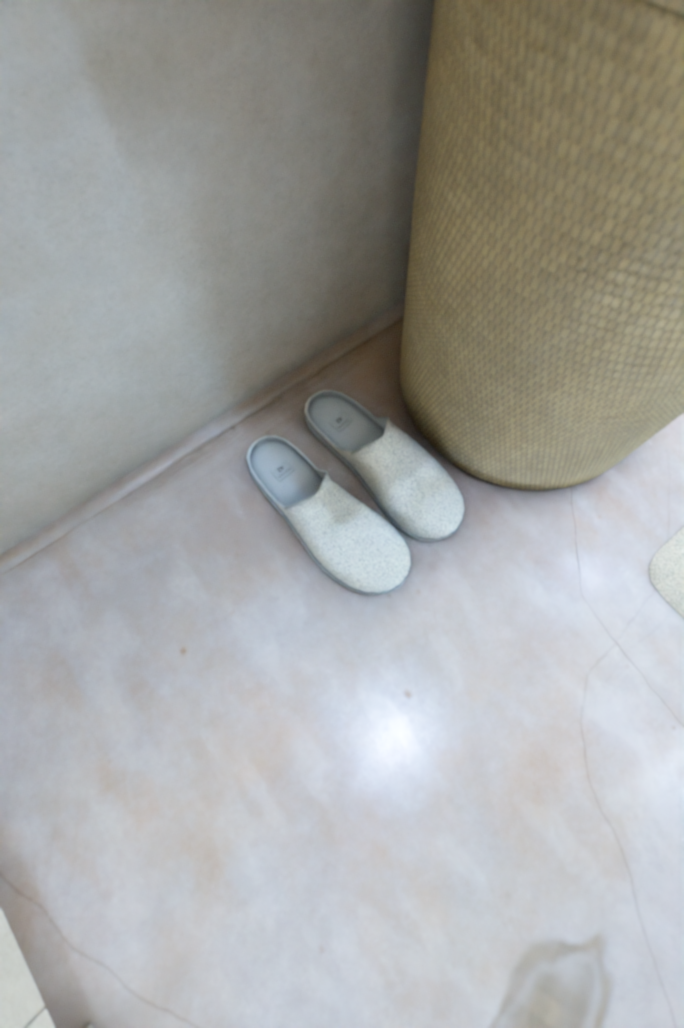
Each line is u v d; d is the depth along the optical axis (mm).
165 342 560
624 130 274
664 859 559
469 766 590
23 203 373
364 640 639
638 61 249
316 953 529
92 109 355
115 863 555
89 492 676
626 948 531
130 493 706
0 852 559
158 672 624
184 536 685
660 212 300
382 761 591
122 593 658
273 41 396
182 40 358
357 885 549
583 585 664
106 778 584
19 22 300
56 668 626
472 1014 512
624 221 314
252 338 647
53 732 601
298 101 446
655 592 661
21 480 582
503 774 587
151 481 713
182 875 552
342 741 598
